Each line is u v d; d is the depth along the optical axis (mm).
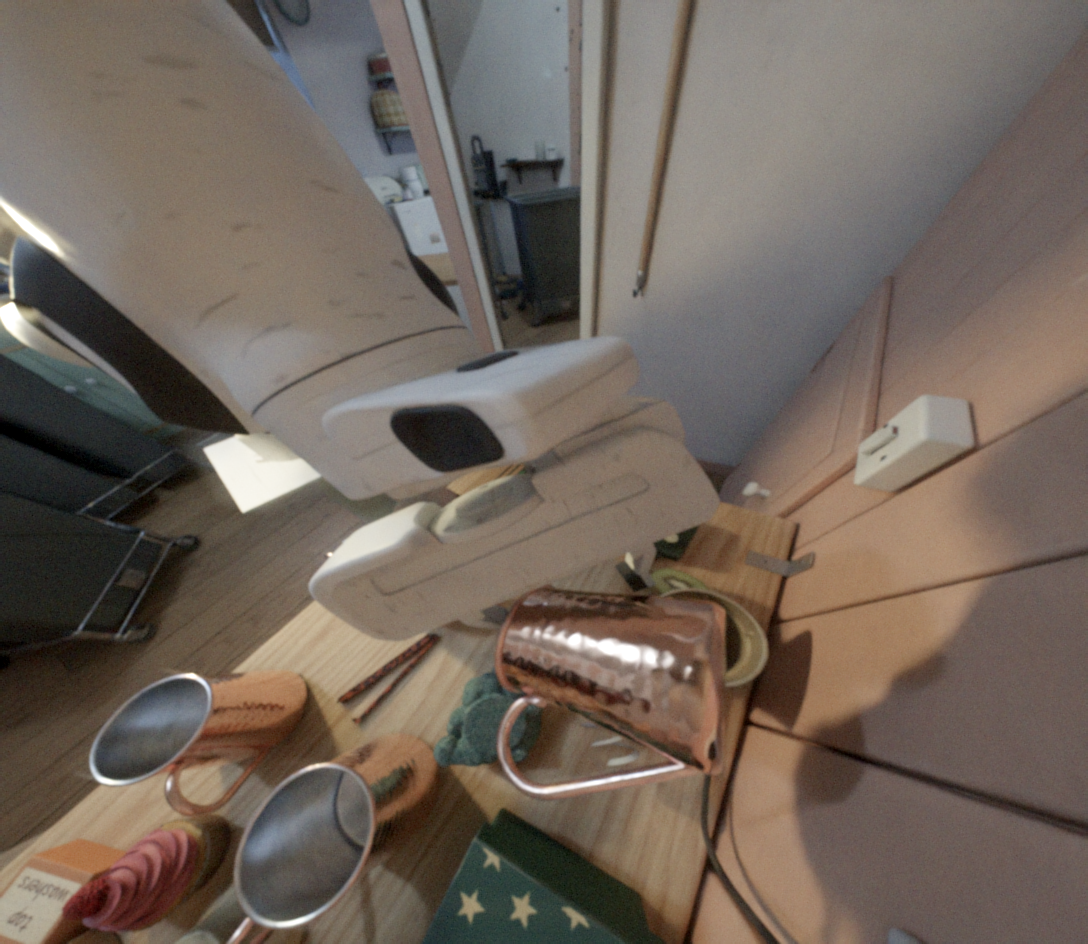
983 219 405
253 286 80
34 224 75
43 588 939
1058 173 302
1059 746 112
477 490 183
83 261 78
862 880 146
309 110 85
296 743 310
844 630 241
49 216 71
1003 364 236
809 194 646
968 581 180
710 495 156
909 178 580
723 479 1400
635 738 139
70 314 100
